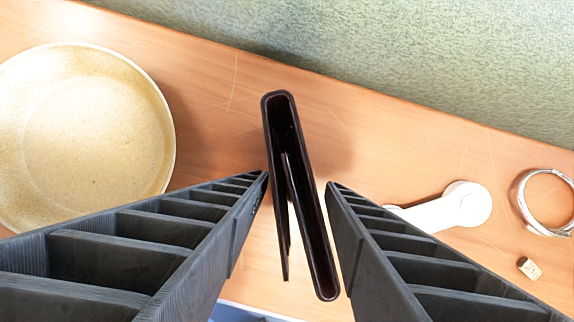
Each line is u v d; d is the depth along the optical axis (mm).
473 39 158
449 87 196
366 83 231
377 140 206
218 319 912
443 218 197
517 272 212
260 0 165
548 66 162
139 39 198
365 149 206
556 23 150
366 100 206
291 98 93
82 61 183
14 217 175
